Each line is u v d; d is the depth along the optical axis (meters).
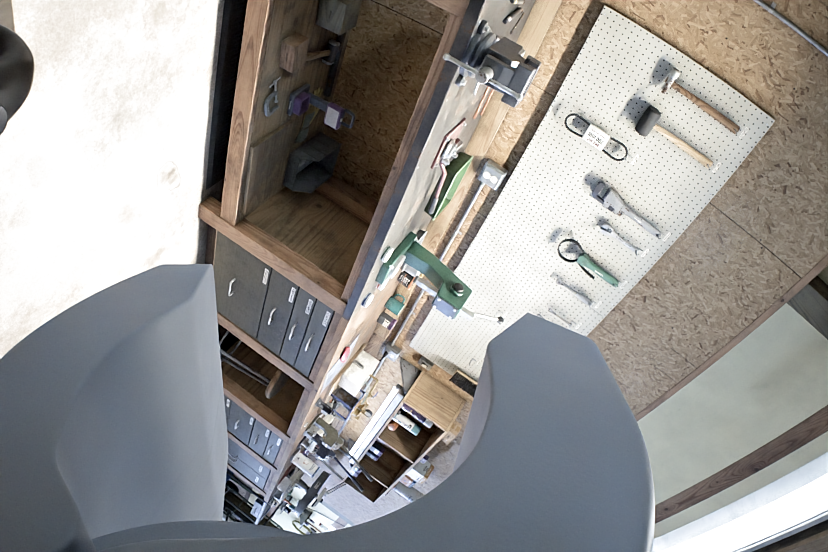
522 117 2.140
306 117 2.448
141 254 2.421
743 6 1.341
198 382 0.108
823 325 1.752
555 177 2.187
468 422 0.095
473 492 0.056
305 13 1.900
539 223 2.372
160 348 0.092
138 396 0.089
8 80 0.157
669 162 1.830
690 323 2.186
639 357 2.472
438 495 0.056
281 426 3.618
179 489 0.110
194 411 0.109
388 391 3.914
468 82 1.649
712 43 1.488
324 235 2.751
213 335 0.126
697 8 1.449
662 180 1.891
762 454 2.424
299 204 2.849
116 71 1.607
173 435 0.103
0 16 0.328
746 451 2.491
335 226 2.804
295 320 2.724
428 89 1.561
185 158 2.258
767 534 1.521
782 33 1.303
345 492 5.398
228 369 3.890
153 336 0.089
